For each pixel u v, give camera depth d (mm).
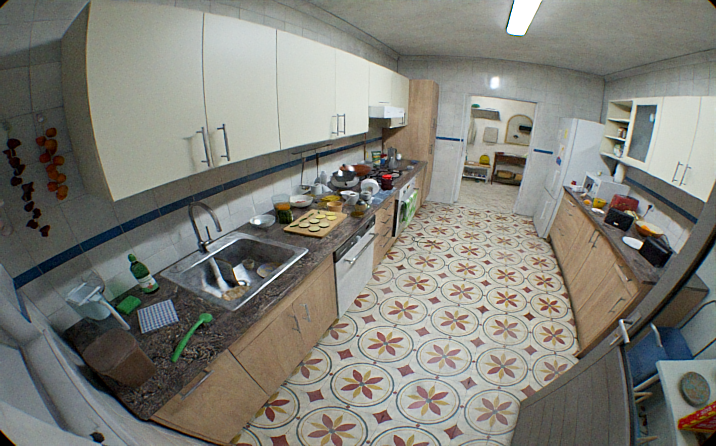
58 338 495
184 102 705
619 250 1260
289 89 1149
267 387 1076
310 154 2083
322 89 1392
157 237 1059
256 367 975
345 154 2636
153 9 431
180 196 1138
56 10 281
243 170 1487
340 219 1617
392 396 1258
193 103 737
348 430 1032
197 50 651
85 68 377
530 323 1748
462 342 1646
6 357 221
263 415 1089
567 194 2512
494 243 2982
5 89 296
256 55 886
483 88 3100
